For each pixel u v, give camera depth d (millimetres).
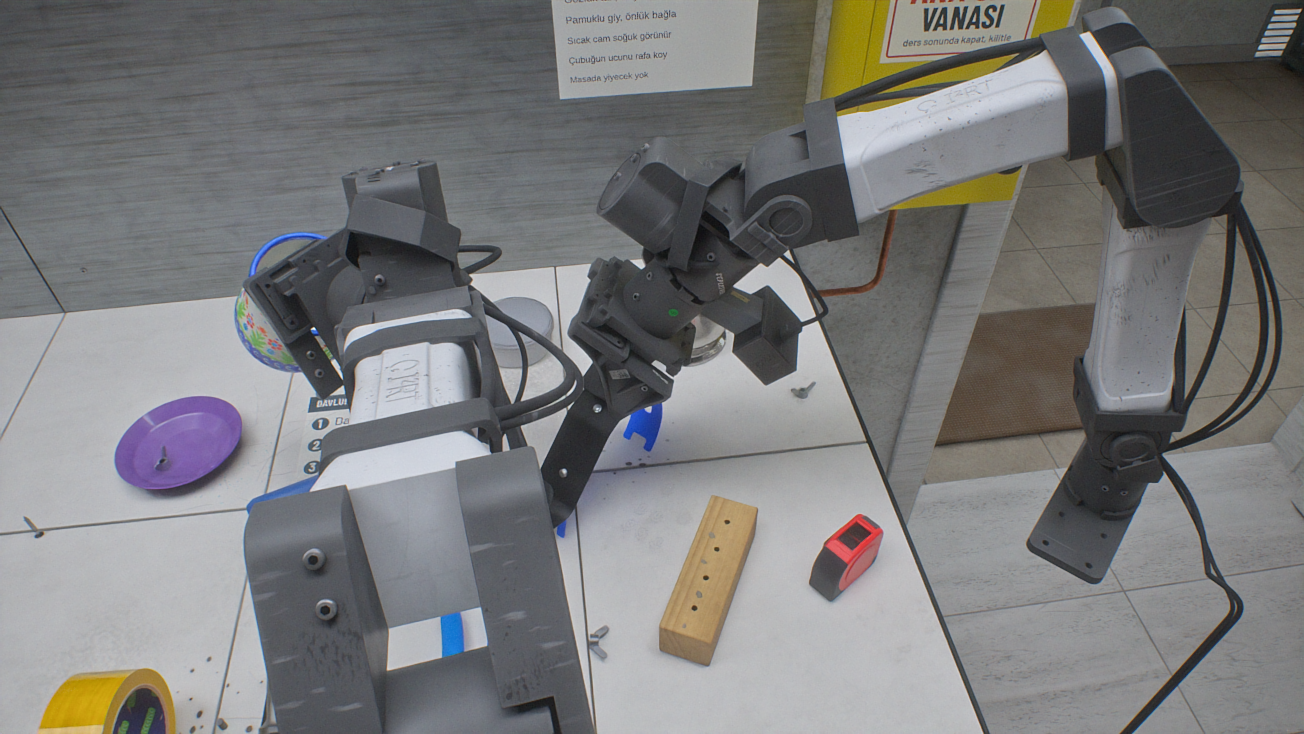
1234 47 3194
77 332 1007
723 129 979
